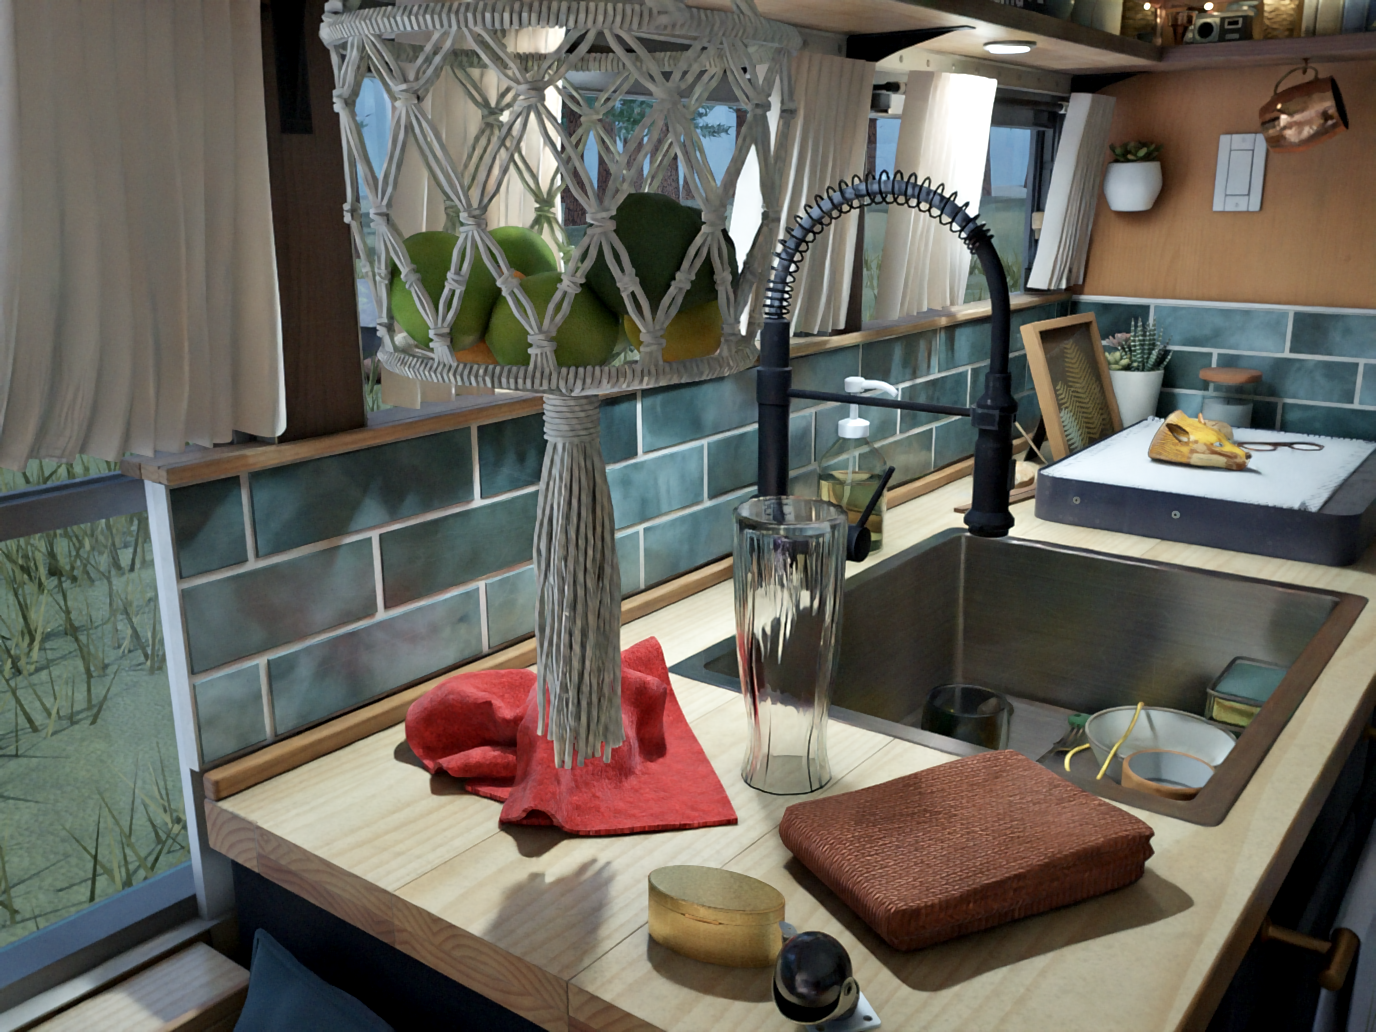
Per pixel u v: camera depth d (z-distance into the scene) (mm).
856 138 1376
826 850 743
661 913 698
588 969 684
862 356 1551
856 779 899
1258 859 790
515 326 636
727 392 1325
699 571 1321
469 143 932
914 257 1550
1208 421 1785
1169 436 1612
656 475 1247
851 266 1421
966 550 1526
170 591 845
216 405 817
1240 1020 904
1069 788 813
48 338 712
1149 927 719
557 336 634
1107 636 1439
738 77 611
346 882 788
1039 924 722
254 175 792
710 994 662
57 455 743
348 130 633
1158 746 1329
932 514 1617
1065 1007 649
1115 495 1520
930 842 746
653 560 1265
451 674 1047
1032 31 1409
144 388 774
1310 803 879
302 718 938
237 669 886
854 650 1342
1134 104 1972
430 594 1026
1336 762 958
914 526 1561
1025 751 1387
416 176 894
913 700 1484
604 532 756
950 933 699
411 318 649
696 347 689
